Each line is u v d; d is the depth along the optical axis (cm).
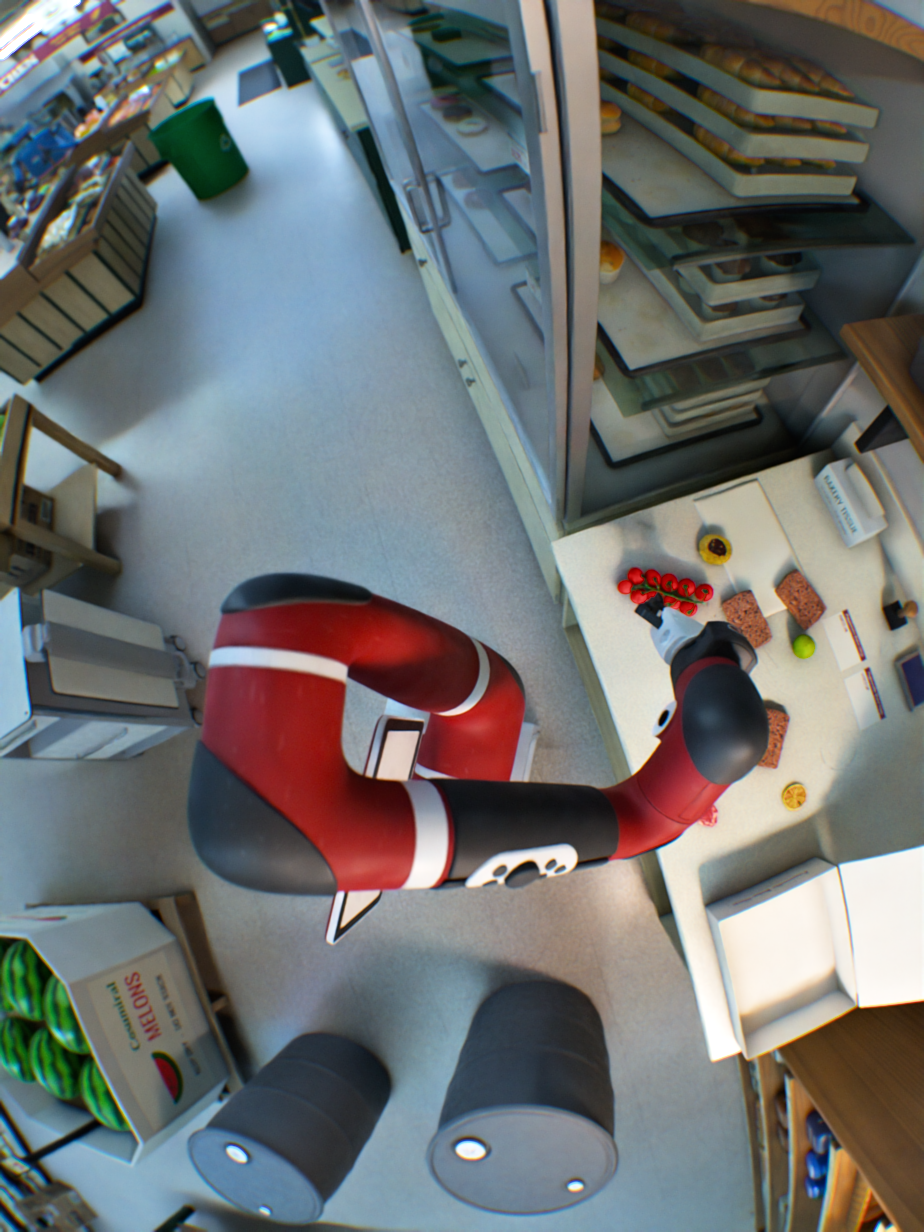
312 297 241.4
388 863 33.0
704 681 45.4
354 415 214.7
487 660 60.6
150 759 197.6
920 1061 42.9
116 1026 113.1
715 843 72.6
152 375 256.1
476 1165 76.1
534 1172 73.0
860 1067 53.8
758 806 72.4
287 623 33.1
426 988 155.0
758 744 39.6
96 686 132.4
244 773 29.7
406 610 46.2
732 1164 106.0
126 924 151.8
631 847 44.7
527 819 38.9
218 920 175.4
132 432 247.2
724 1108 117.8
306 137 306.7
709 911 67.7
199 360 248.7
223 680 31.8
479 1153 76.8
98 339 285.4
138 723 156.2
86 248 209.2
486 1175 74.7
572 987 145.7
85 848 195.4
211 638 203.9
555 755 166.3
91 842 195.4
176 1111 109.9
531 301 114.5
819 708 73.5
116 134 291.6
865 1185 25.2
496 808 38.2
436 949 158.1
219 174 287.3
